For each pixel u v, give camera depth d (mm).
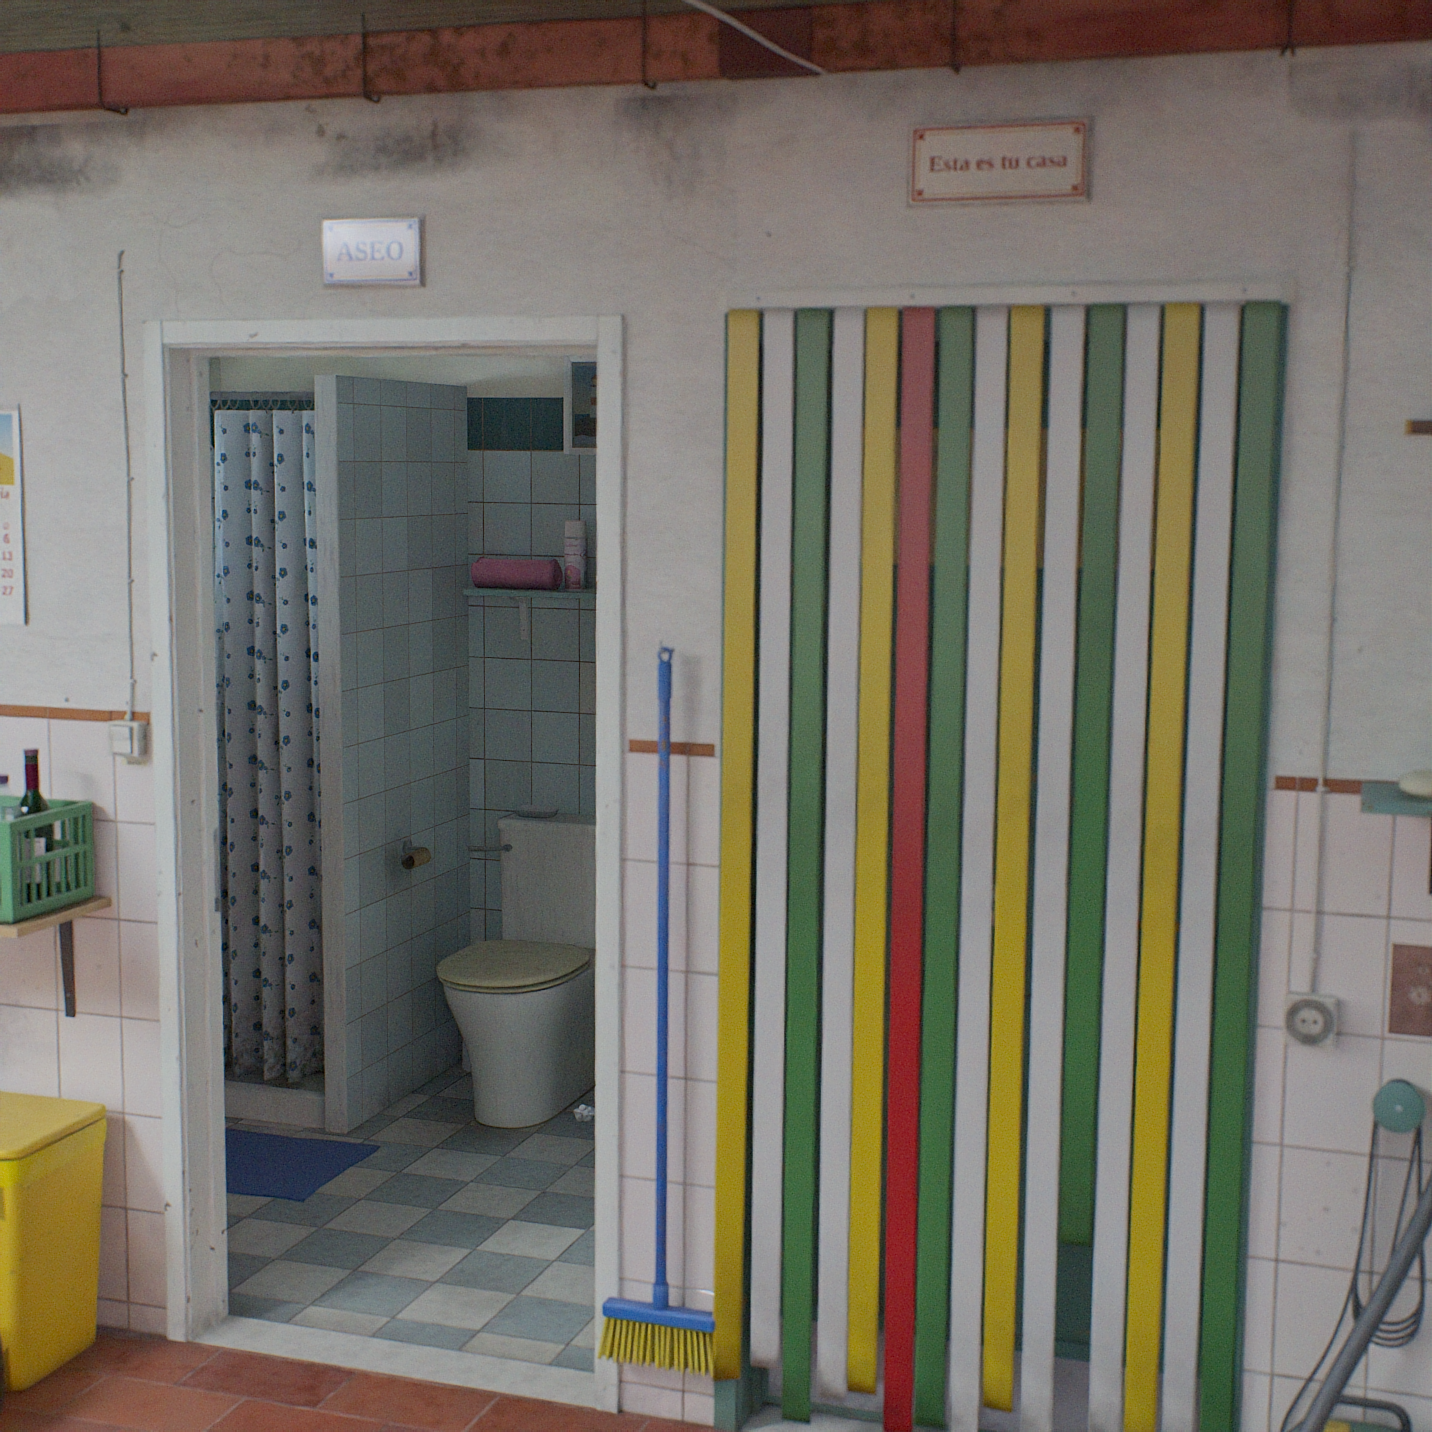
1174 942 3582
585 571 5842
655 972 3790
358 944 5517
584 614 5953
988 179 3414
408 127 3747
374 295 3808
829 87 3493
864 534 3542
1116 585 3542
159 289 3950
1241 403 3318
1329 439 3304
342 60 3632
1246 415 3318
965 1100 3611
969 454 3611
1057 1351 3738
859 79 3475
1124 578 3416
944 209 3456
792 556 3720
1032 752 3628
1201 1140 3487
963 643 3509
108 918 4161
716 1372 3787
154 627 4030
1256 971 3429
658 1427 3857
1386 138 3225
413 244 3757
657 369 3650
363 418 5399
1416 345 3246
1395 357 3258
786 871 3795
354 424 5354
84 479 4054
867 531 3540
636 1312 3819
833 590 3578
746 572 3616
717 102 3558
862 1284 3708
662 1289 3803
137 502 4022
